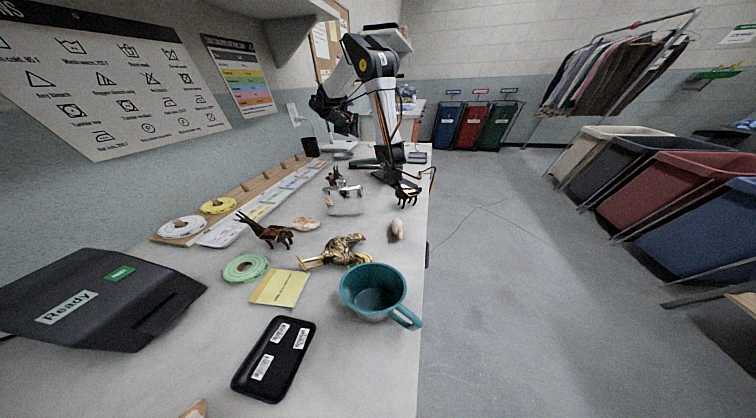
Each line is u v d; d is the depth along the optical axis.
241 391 0.214
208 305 0.313
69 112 0.331
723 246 0.951
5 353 0.265
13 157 0.295
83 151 0.353
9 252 0.306
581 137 1.942
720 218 0.971
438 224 1.704
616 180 1.535
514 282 1.202
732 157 1.197
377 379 0.228
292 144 0.921
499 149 3.190
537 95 2.823
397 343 0.258
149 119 0.428
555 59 2.505
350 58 0.460
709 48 2.179
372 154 0.922
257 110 0.693
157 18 0.412
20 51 0.283
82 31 0.328
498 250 1.426
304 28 0.628
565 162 2.075
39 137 0.311
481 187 2.240
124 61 0.378
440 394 0.789
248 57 0.622
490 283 1.202
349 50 0.449
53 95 0.314
